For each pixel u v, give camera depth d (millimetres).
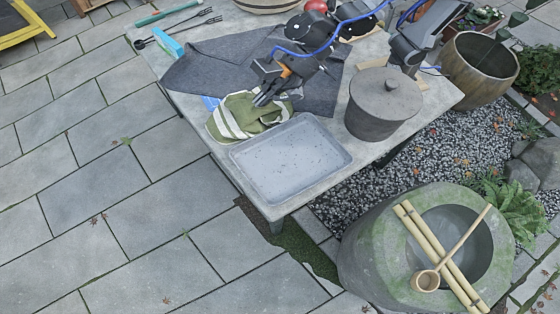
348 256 861
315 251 1224
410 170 1400
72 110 1545
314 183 631
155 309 1082
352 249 843
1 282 1104
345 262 885
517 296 1104
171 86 777
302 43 529
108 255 1184
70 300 1076
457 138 1494
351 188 1365
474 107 1440
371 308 1102
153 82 1637
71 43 1819
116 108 1549
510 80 1204
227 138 704
